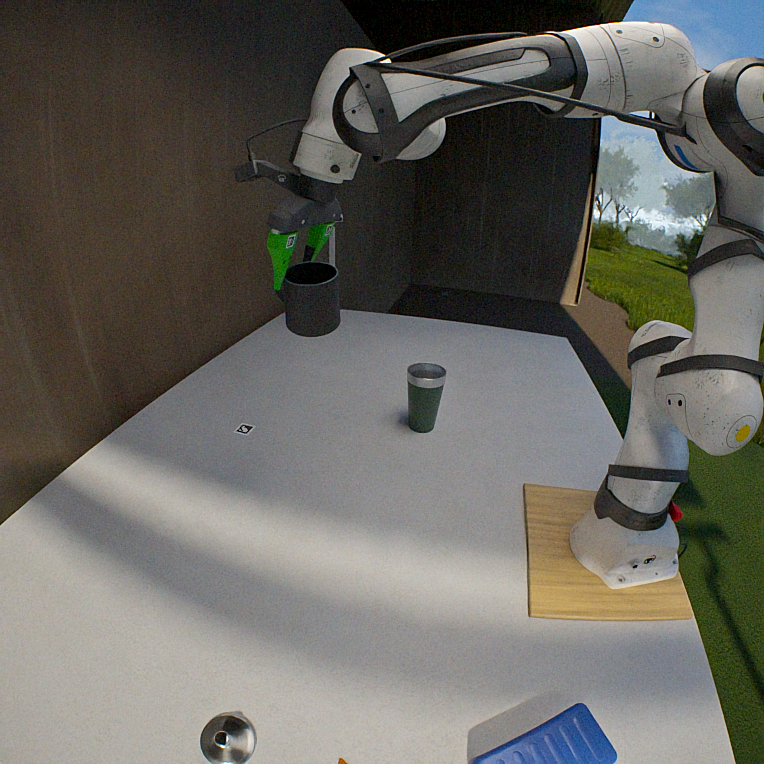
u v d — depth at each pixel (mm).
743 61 152
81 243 659
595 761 219
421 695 345
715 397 278
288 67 1278
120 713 268
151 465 704
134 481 654
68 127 521
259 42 1036
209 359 1259
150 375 977
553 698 321
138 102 676
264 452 777
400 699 341
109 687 294
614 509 449
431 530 600
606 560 461
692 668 303
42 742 199
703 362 300
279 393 1008
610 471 477
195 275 1105
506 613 447
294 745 281
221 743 255
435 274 5290
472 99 271
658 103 255
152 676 326
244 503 638
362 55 329
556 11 3017
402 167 3844
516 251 4814
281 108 1334
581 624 412
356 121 297
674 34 196
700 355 305
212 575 490
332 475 722
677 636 355
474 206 4692
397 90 274
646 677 314
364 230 2844
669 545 432
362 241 2840
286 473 721
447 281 5290
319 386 1050
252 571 507
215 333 1272
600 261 11229
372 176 2807
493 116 4028
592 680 331
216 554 527
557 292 4897
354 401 982
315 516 623
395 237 4006
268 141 1318
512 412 946
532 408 965
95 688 286
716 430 277
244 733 281
